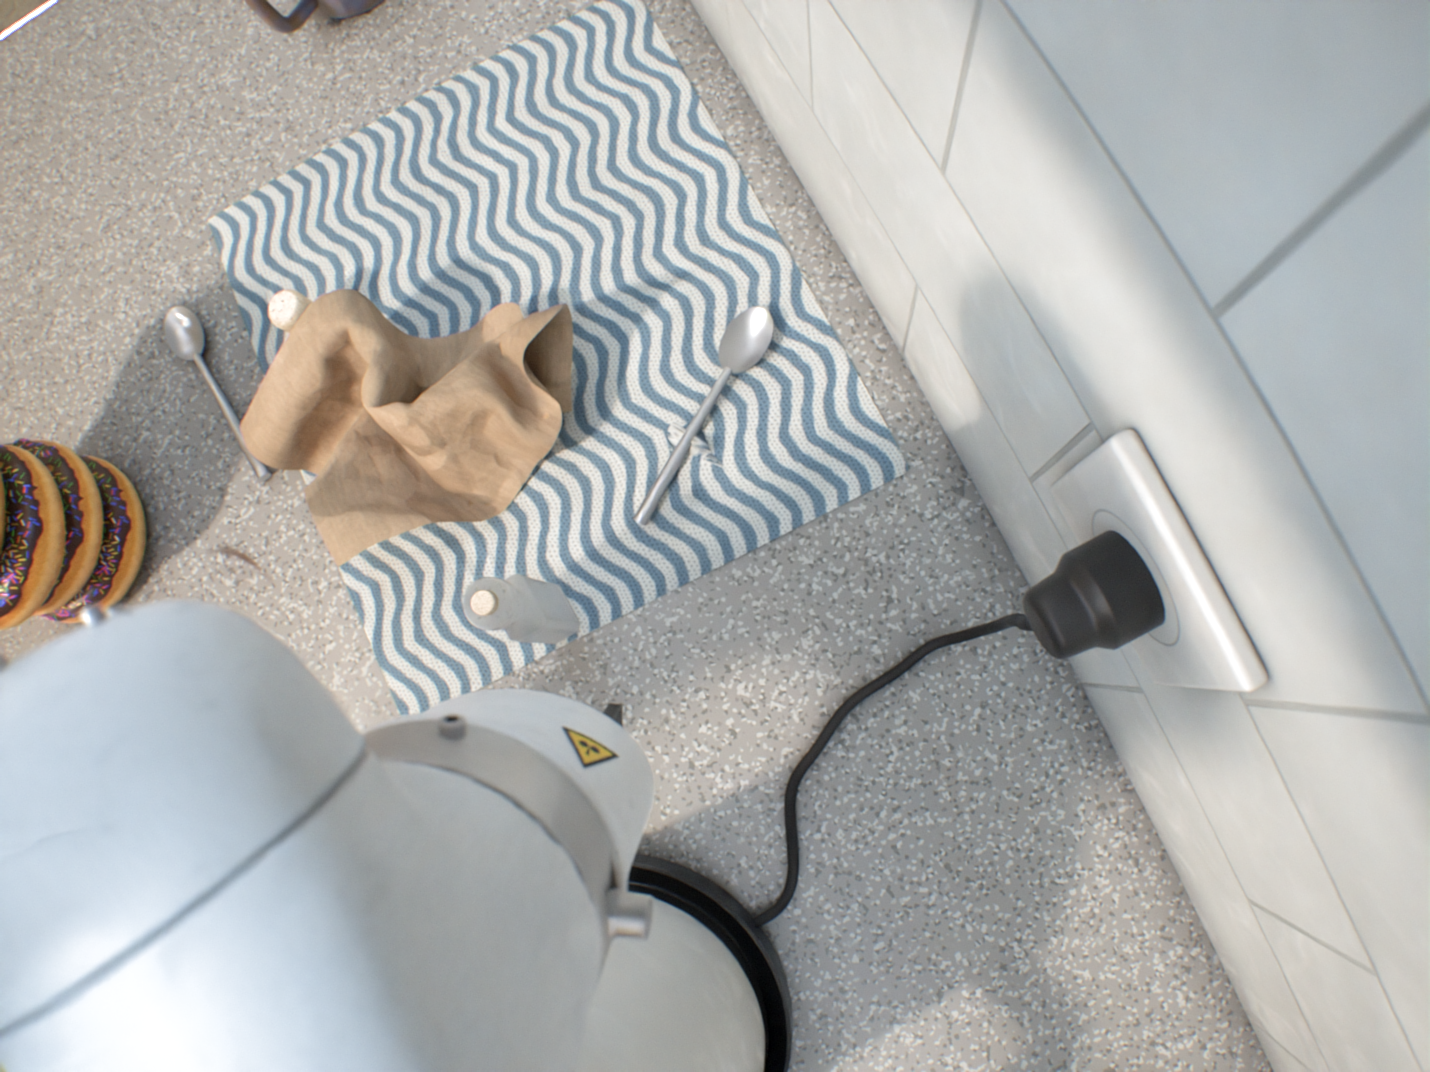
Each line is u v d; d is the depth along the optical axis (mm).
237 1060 108
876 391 507
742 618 499
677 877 464
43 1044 106
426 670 511
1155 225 199
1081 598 286
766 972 456
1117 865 465
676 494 509
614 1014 336
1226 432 215
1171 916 459
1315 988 326
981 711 482
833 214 491
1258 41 138
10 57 602
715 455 508
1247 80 146
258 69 574
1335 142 134
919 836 477
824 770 486
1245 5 136
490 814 172
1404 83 115
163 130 576
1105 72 186
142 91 583
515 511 517
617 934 194
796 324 515
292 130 565
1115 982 458
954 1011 464
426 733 192
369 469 500
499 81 552
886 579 494
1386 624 184
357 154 556
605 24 550
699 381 516
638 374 520
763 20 417
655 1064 322
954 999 465
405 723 198
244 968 113
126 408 552
